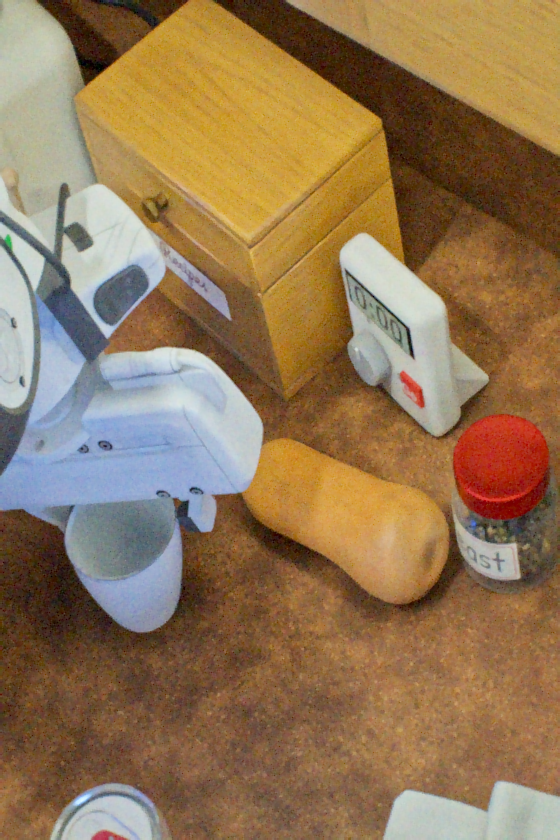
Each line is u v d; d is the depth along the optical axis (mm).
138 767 1010
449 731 985
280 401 1139
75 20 1394
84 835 824
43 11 1160
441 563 1018
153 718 1026
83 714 1037
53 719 1039
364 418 1118
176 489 977
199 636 1051
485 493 977
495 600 1026
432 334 1035
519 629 1012
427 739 984
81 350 906
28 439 962
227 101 1113
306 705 1011
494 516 982
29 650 1069
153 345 1187
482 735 979
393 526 997
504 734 977
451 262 1177
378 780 976
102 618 1072
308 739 999
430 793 966
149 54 1152
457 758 975
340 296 1127
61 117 1168
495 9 517
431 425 1088
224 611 1058
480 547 1002
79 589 1087
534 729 975
